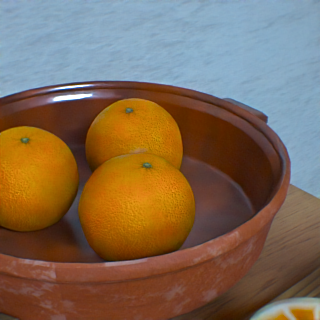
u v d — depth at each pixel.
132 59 0.715
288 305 0.351
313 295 0.413
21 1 0.604
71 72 0.671
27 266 0.369
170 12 0.723
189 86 0.785
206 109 0.570
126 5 0.682
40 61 0.642
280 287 0.449
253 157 0.527
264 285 0.451
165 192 0.425
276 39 0.853
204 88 0.802
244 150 0.539
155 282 0.385
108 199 0.422
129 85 0.595
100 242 0.430
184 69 0.769
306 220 0.519
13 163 0.456
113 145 0.498
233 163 0.554
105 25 0.675
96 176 0.437
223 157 0.563
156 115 0.509
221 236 0.390
